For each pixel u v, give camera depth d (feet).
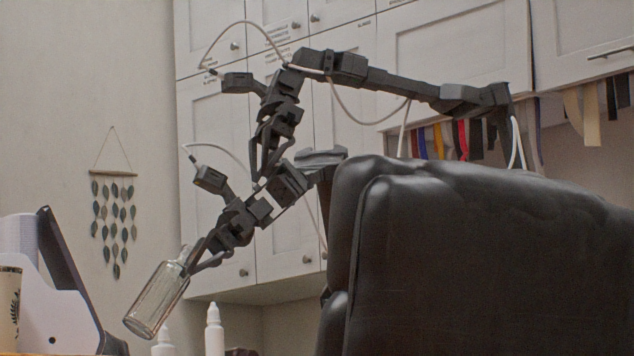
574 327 7.494
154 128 20.478
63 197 19.418
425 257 6.830
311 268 18.722
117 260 19.780
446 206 6.908
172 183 20.522
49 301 7.863
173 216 20.446
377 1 18.404
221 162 19.986
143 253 20.051
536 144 16.900
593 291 7.575
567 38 16.573
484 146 18.879
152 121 20.475
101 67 20.096
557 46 16.641
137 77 20.434
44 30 19.630
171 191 20.490
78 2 20.028
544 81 16.689
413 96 9.896
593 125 16.436
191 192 20.274
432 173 6.994
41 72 19.504
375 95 18.290
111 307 19.609
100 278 19.574
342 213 6.958
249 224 9.245
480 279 7.041
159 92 20.623
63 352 7.837
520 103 17.173
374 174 6.925
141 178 20.218
